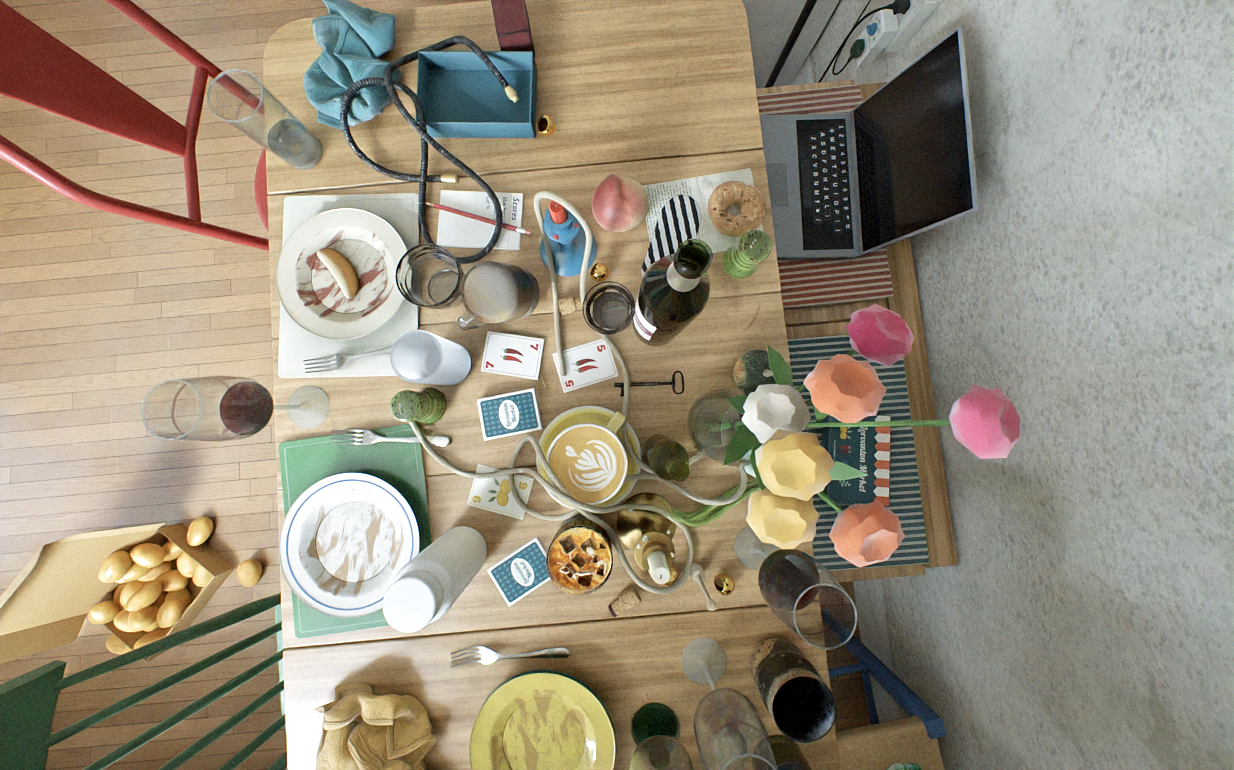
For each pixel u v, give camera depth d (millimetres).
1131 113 554
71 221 1444
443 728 603
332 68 626
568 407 633
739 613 610
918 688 1081
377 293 635
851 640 1160
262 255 1429
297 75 677
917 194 778
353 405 637
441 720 604
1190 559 537
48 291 1427
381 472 623
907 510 876
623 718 602
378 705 576
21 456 1388
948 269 868
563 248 622
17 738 531
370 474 623
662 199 654
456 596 493
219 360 1404
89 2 1501
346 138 637
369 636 613
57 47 653
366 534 610
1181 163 512
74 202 1449
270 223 659
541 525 621
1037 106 669
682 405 632
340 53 633
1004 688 827
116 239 1438
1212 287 496
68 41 1491
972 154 693
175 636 686
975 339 820
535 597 614
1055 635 718
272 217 659
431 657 610
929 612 1016
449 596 478
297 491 622
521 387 636
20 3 1504
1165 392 546
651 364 637
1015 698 805
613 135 663
